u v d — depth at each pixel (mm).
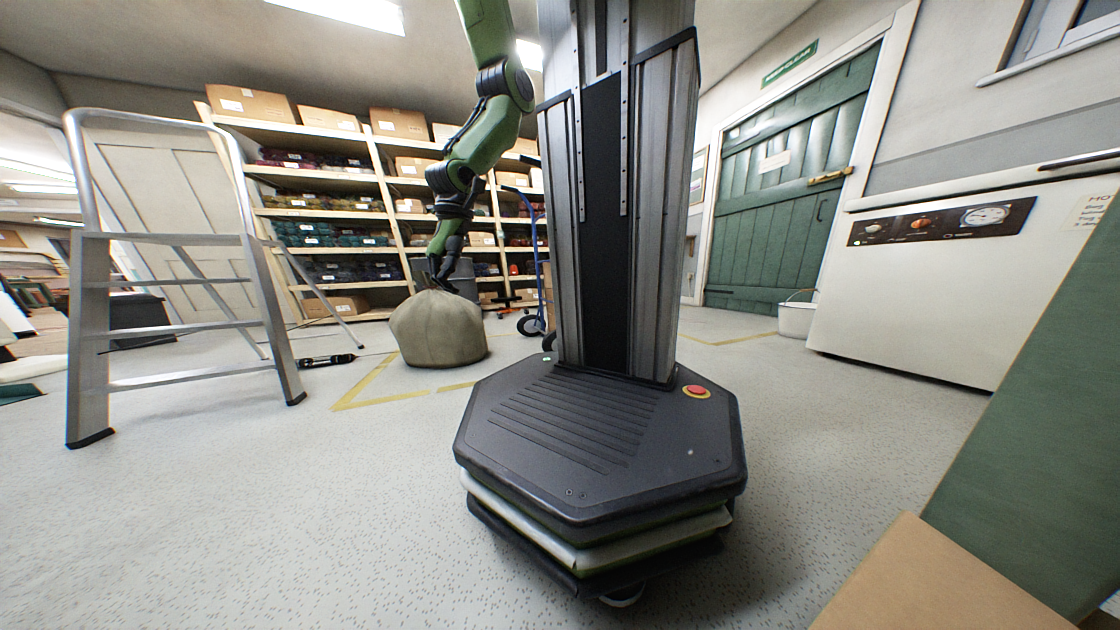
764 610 293
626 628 282
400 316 1010
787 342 1259
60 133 1622
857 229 884
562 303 531
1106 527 118
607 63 354
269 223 2023
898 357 847
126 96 1709
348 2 1196
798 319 1270
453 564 350
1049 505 130
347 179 1876
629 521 237
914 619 83
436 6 1286
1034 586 138
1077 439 121
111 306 1492
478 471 299
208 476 524
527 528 276
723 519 279
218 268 2016
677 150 338
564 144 420
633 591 288
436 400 805
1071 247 571
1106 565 119
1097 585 122
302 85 1780
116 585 340
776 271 1757
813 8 1345
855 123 1291
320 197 2055
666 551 294
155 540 397
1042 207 593
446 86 1838
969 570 96
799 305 1413
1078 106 811
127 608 315
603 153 391
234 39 1423
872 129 1214
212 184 1876
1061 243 580
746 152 1812
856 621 81
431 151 2110
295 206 1840
